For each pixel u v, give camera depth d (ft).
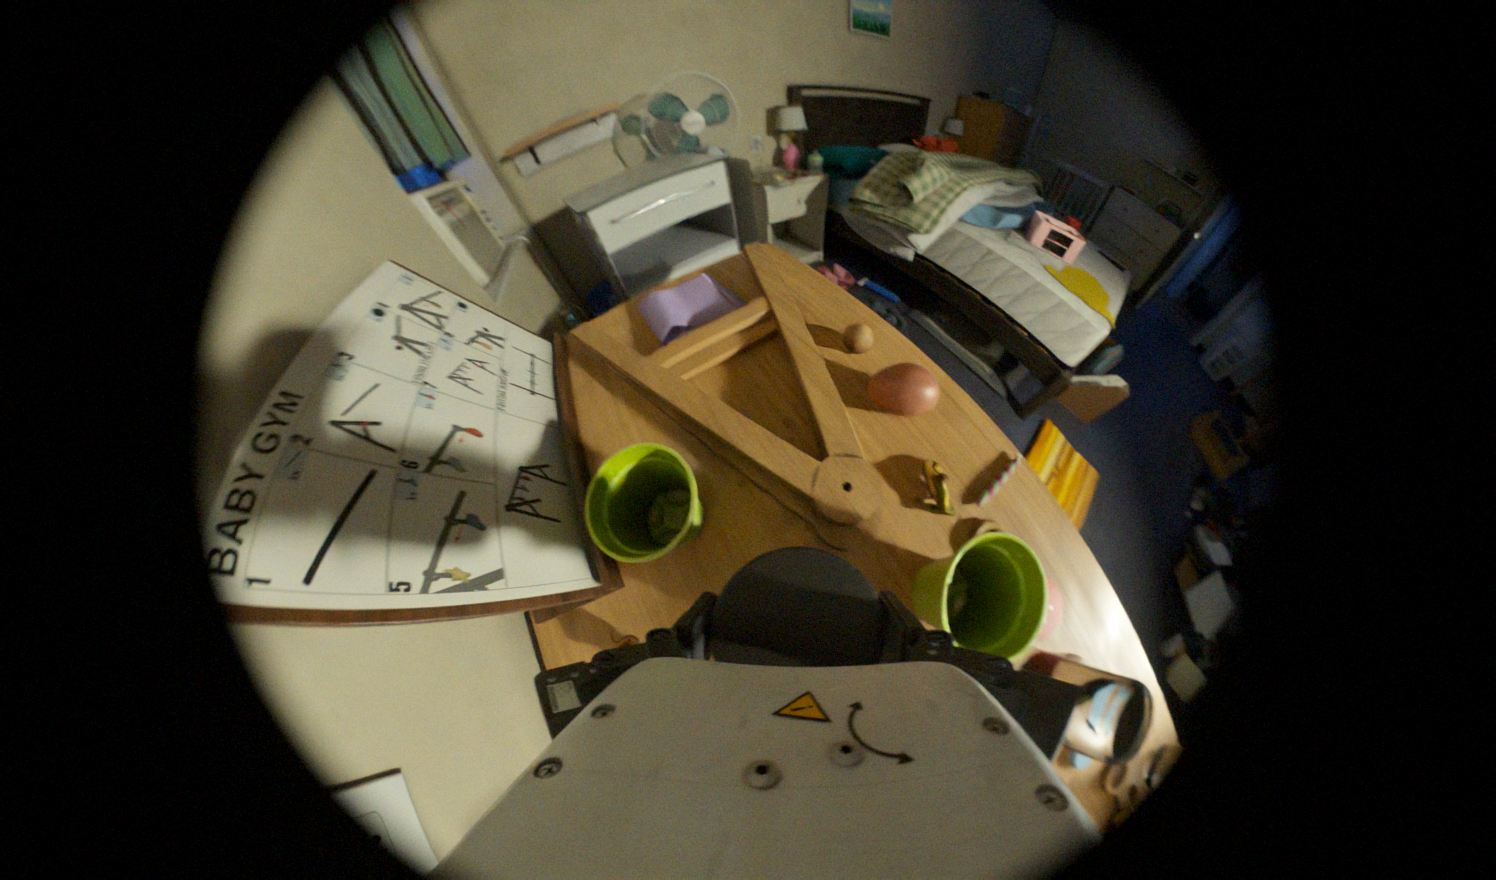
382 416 0.426
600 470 0.684
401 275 0.616
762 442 0.839
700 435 0.948
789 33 2.151
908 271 3.899
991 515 0.714
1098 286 1.882
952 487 0.786
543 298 2.786
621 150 3.124
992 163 3.251
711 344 1.166
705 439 0.938
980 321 3.170
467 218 1.820
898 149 4.048
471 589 0.437
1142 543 1.750
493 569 0.516
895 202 2.789
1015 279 2.397
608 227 1.861
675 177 1.821
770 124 3.631
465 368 0.774
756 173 4.050
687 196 2.012
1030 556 0.423
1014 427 3.132
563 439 1.050
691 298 1.398
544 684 0.185
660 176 1.732
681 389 0.981
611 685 0.166
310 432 0.232
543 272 3.159
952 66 2.784
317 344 0.277
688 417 0.952
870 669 0.179
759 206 4.142
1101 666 0.343
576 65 1.746
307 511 0.184
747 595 0.355
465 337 0.837
